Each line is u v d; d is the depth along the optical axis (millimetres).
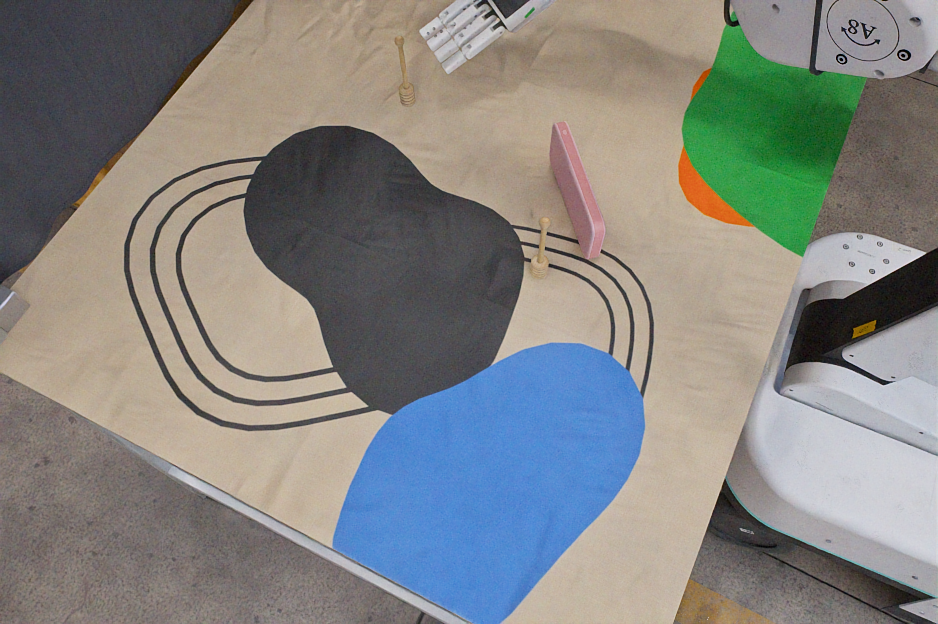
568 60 1038
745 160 960
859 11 499
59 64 846
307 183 958
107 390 843
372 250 914
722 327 862
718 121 988
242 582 1444
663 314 870
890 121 1886
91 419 829
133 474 1538
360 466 800
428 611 1209
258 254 915
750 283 885
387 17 1079
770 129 981
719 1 1080
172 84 1028
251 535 1482
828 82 1012
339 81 1029
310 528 774
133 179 966
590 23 1067
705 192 941
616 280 890
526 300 881
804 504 1120
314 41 1062
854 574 1429
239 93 1024
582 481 789
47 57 829
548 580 748
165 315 882
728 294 879
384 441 812
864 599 1410
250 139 990
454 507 780
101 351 863
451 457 803
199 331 872
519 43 1053
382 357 854
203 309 884
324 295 889
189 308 885
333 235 924
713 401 824
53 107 868
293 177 962
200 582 1446
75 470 1544
